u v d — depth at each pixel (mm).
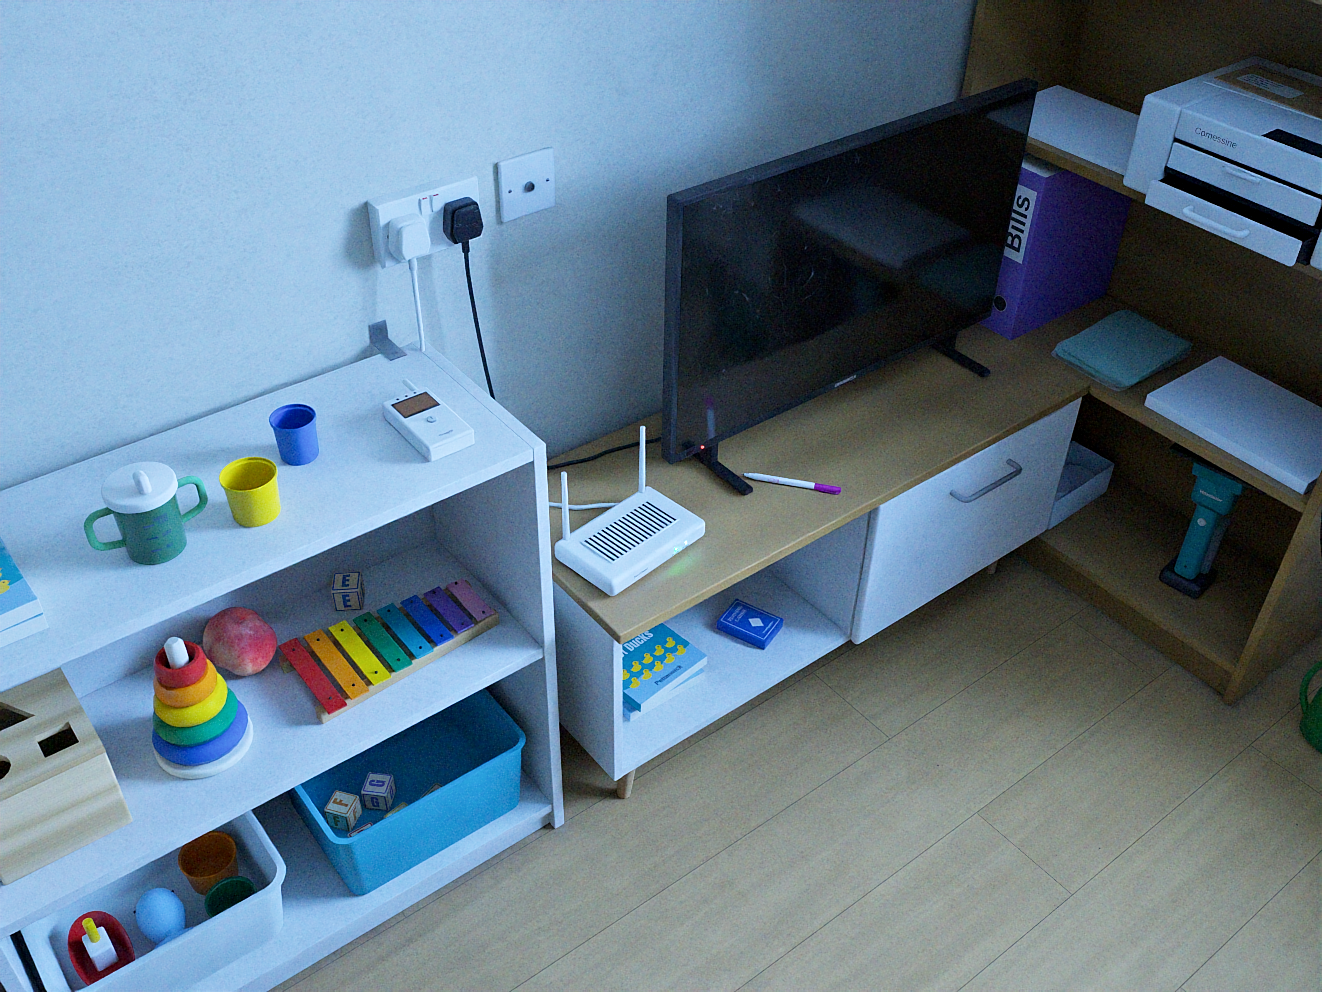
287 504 1421
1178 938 1840
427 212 1596
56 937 1739
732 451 1995
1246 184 1781
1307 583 2097
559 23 1609
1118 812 2015
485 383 1846
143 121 1348
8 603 1233
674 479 1937
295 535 1380
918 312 2079
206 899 1732
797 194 1747
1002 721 2160
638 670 2000
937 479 2001
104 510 1296
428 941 1819
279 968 1726
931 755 2100
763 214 1725
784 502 1898
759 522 1861
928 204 1946
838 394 2124
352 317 1643
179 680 1473
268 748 1581
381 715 1627
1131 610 2311
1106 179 1996
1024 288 2220
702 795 2029
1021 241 2174
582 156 1743
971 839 1971
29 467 1469
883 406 2098
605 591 1725
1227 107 1831
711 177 1917
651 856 1938
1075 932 1846
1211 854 1954
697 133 1853
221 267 1492
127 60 1305
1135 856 1950
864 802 2023
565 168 1735
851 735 2131
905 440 2025
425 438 1482
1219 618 2249
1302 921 1864
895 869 1926
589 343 1936
